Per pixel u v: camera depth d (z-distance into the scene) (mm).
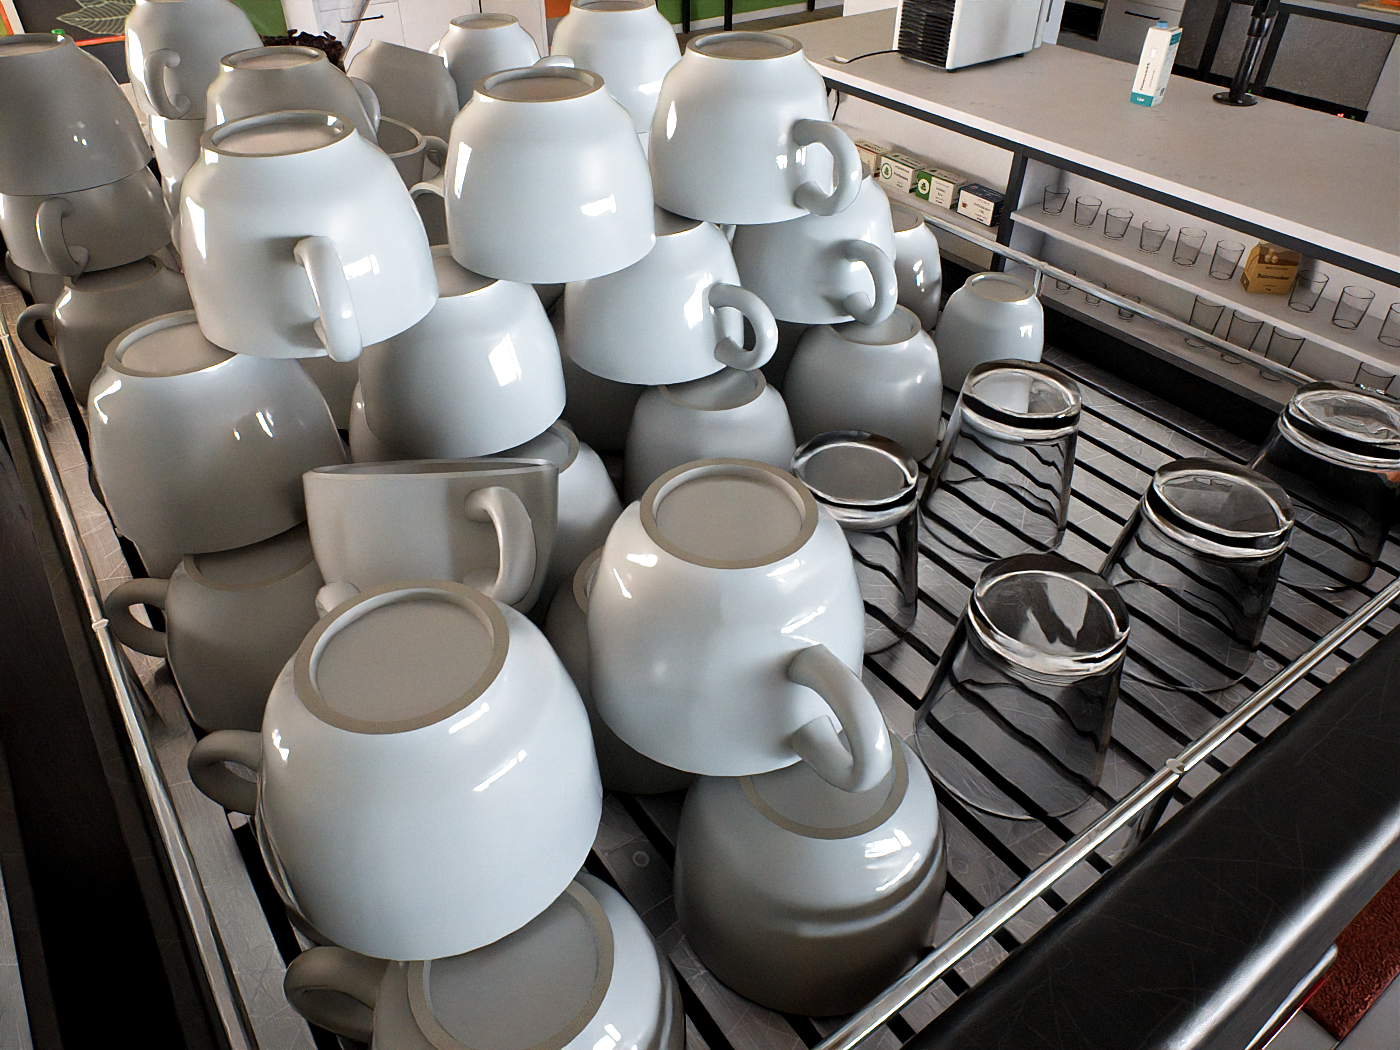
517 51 703
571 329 443
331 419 376
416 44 5556
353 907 221
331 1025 271
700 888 281
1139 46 6176
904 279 574
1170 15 5953
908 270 572
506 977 234
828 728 270
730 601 251
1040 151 2618
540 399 398
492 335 374
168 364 335
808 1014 282
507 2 5732
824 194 415
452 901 222
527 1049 218
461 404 378
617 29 548
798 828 262
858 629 276
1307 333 2228
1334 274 2320
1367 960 865
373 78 651
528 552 285
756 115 397
